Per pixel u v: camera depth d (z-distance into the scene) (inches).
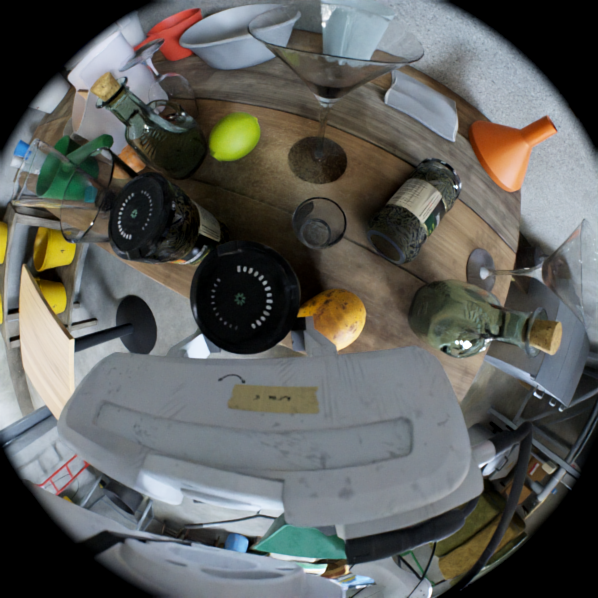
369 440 2.35
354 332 7.65
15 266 17.04
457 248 9.70
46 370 14.97
